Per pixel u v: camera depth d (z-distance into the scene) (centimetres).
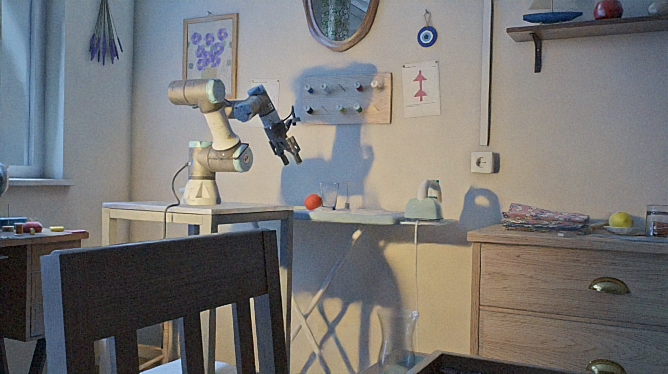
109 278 65.7
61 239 217.4
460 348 231.4
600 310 173.0
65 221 273.6
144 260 70.3
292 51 264.5
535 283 181.0
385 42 245.0
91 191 285.9
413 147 239.8
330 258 256.4
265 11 270.7
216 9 282.8
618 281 170.5
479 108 228.1
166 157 296.5
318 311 259.0
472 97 229.3
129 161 306.3
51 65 274.6
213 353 178.0
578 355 175.6
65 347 59.9
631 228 184.5
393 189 243.6
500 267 185.6
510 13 223.0
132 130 306.4
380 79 244.5
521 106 221.3
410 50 240.3
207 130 285.3
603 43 209.0
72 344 60.6
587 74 211.3
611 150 207.9
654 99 202.1
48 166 275.6
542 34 209.0
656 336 166.8
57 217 269.8
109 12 292.4
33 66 271.8
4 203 247.4
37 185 260.5
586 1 211.4
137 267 69.3
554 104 216.2
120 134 300.6
